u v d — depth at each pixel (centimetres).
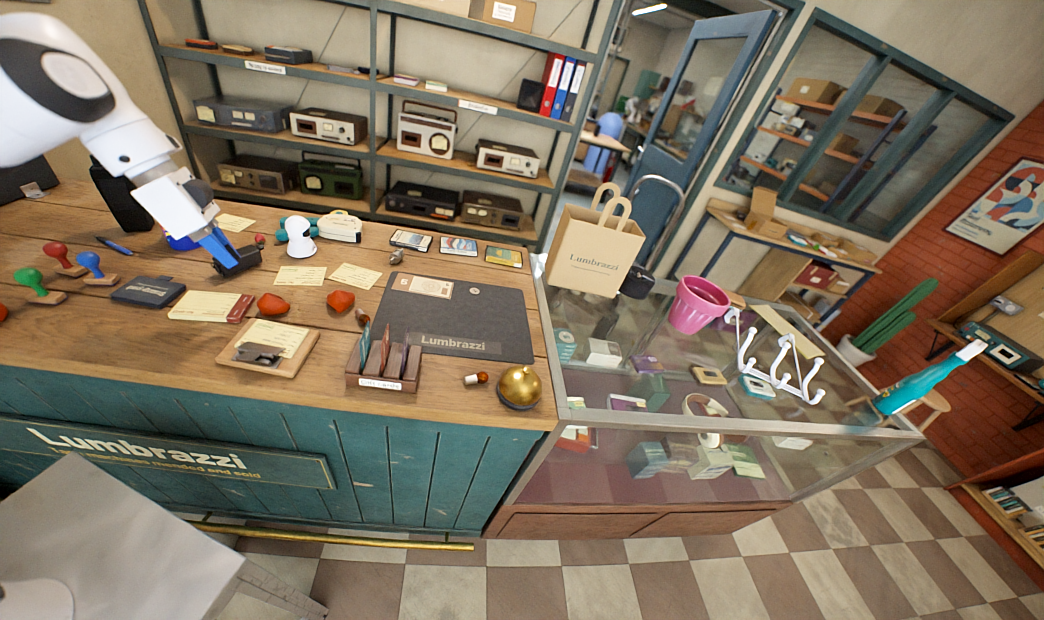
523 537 113.0
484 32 139.3
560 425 61.3
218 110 157.3
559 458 104.6
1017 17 156.4
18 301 50.2
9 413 58.7
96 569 38.6
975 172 215.5
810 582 130.3
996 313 197.1
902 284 255.4
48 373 49.0
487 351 67.3
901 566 143.1
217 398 54.3
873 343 251.0
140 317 54.1
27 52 26.9
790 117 339.8
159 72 139.9
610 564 123.5
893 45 168.3
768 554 137.2
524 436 64.4
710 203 235.8
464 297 78.9
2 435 62.9
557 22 165.4
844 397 243.8
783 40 168.1
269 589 55.1
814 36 350.4
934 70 175.2
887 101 251.3
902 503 173.6
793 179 228.1
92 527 41.7
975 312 208.6
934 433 223.0
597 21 165.1
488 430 62.4
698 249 264.7
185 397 54.0
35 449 67.4
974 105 191.3
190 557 42.4
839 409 230.3
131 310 54.8
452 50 173.0
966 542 160.9
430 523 104.5
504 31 139.2
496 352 67.6
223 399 54.5
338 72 152.5
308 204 190.5
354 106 189.5
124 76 124.6
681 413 130.4
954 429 212.4
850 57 310.1
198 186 46.0
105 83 34.3
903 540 154.6
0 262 55.4
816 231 252.0
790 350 280.1
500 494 87.7
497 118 198.1
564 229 83.0
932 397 191.1
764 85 184.7
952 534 163.3
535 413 58.6
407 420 59.5
